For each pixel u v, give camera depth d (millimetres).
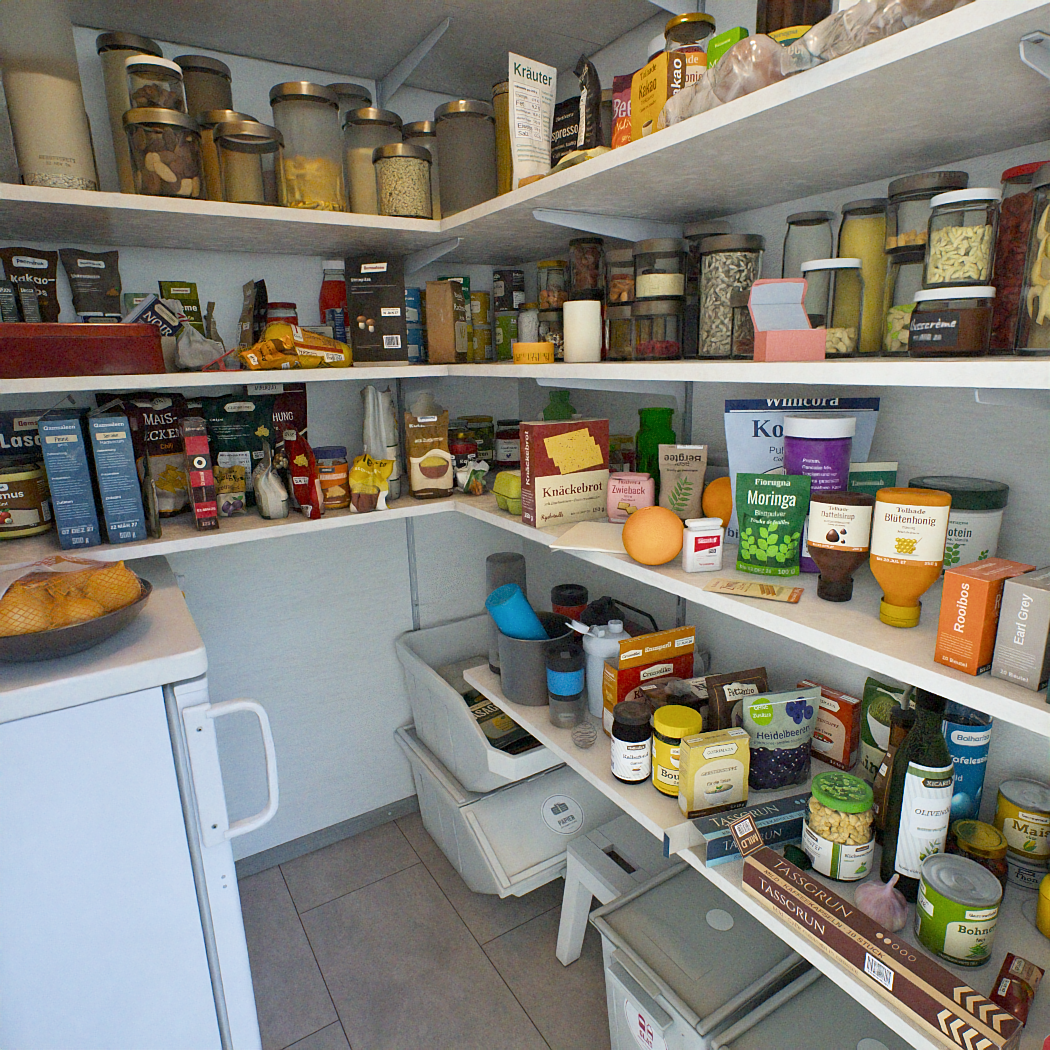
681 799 969
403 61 1368
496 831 1450
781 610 738
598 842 1346
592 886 1293
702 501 1088
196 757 896
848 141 753
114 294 1256
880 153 803
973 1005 637
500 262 1651
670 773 995
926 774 765
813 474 825
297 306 1484
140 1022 937
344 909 1555
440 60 1379
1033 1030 655
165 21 1194
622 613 1328
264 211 1076
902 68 558
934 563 658
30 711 797
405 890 1606
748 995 946
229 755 1592
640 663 1135
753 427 950
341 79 1444
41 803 822
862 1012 928
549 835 1467
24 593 822
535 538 1112
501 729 1565
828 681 1134
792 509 829
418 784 1759
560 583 1780
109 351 1024
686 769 948
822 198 1017
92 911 876
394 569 1724
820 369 638
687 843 904
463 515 1799
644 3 1175
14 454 1219
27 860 826
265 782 1651
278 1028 1281
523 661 1260
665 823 955
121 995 916
